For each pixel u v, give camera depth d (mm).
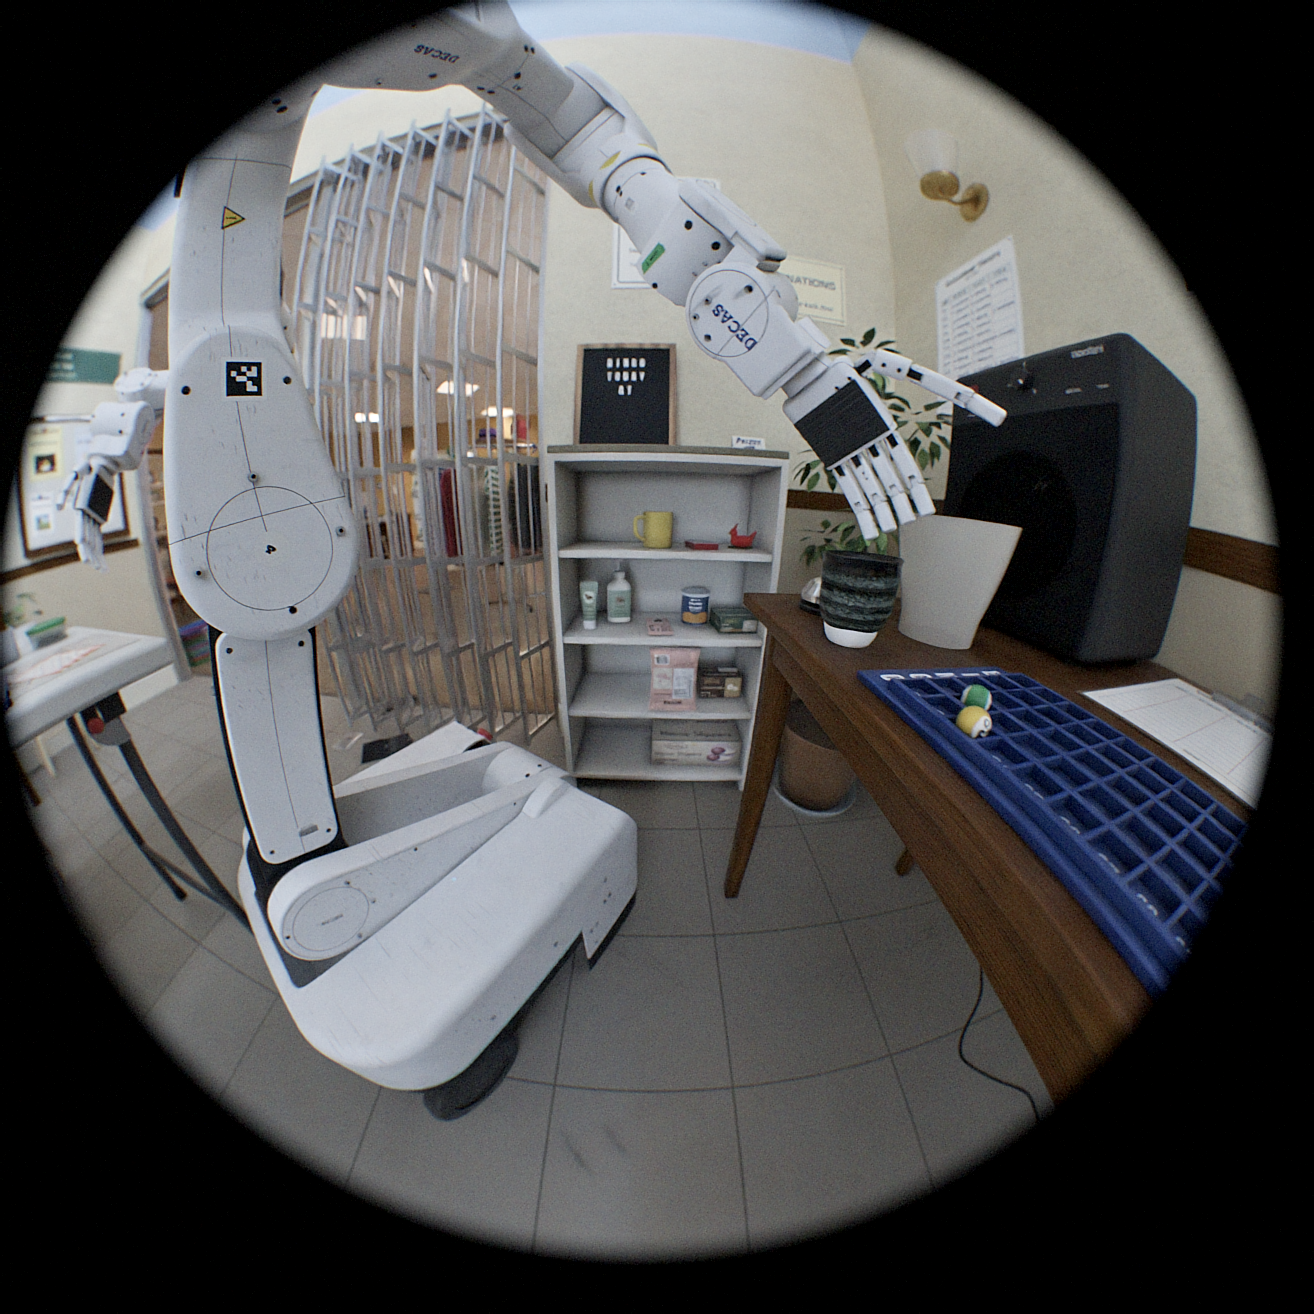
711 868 816
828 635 360
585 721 1299
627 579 1136
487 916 376
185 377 130
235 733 234
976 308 553
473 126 644
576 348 939
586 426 952
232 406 167
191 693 1324
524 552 3098
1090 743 150
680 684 977
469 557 1033
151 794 282
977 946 125
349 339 807
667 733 1117
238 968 374
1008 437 335
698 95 602
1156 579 220
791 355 241
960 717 179
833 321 882
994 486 371
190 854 323
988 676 240
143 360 835
